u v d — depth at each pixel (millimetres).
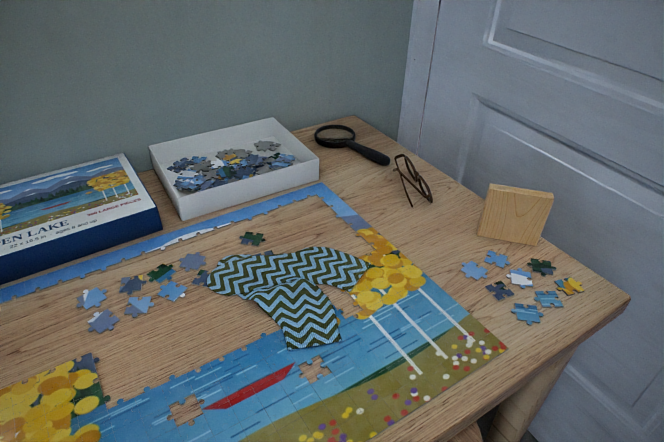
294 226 728
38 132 736
